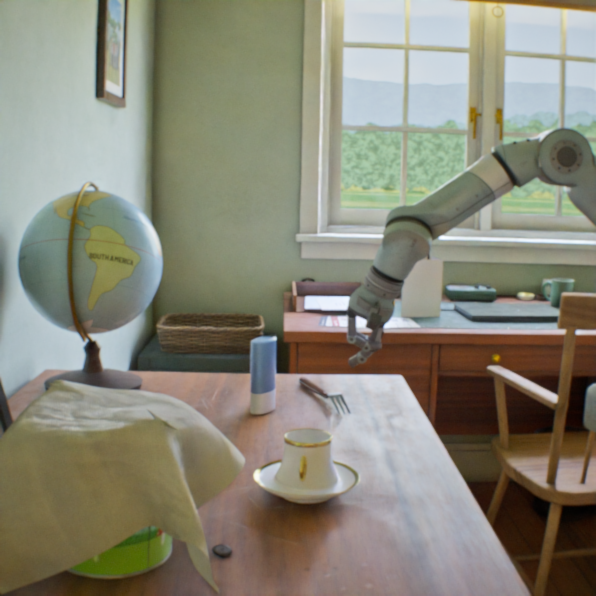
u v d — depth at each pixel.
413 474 0.989
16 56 1.313
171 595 0.675
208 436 0.750
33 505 0.646
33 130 1.439
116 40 2.073
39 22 1.427
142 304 1.300
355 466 1.016
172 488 0.646
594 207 1.136
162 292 2.911
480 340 2.187
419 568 0.738
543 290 2.709
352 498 0.910
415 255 1.187
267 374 1.230
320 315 2.415
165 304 2.919
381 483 0.958
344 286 2.774
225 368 2.496
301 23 2.768
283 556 0.760
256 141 2.833
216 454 0.754
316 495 0.856
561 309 1.672
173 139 2.822
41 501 0.646
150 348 2.607
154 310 2.921
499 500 2.174
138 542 0.701
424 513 0.868
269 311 2.934
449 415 2.939
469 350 2.222
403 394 1.369
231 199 2.864
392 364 2.222
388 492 0.929
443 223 1.171
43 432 0.665
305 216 2.866
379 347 1.261
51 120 1.554
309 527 0.829
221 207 2.867
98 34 1.897
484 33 2.843
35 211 1.476
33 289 1.235
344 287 2.774
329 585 0.703
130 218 1.264
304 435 0.935
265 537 0.802
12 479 0.647
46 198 1.546
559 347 2.229
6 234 1.315
